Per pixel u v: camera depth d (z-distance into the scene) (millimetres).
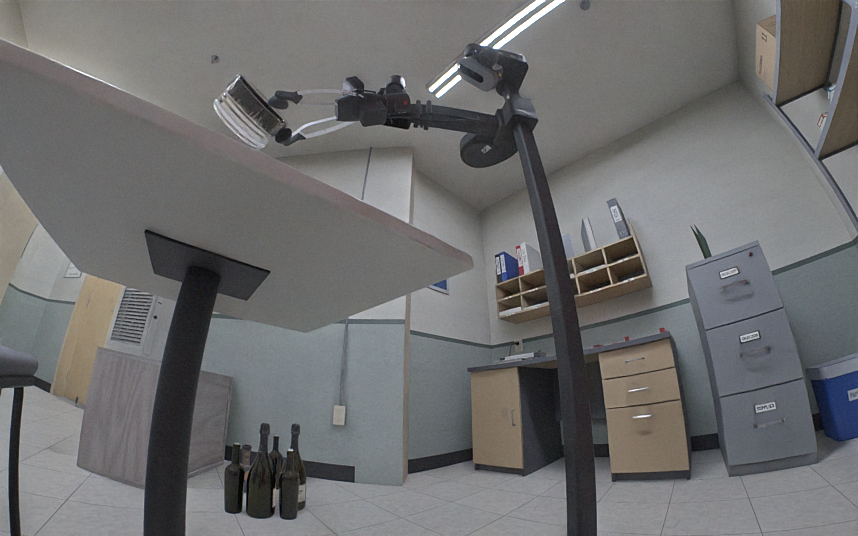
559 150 2554
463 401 2273
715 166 1650
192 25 1339
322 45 1662
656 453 1067
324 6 1420
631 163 2206
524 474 1533
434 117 709
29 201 237
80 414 1351
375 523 912
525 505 1062
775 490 532
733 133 1562
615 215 1963
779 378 765
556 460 1833
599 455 1731
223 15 1340
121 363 894
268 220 338
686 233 1745
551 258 527
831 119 539
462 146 806
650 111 2028
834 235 949
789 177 1216
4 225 973
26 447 545
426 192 2825
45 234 2083
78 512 401
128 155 213
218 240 377
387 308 1906
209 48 1522
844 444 529
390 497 1229
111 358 885
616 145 2353
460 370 2368
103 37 1170
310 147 2516
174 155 225
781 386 748
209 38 1456
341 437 1555
